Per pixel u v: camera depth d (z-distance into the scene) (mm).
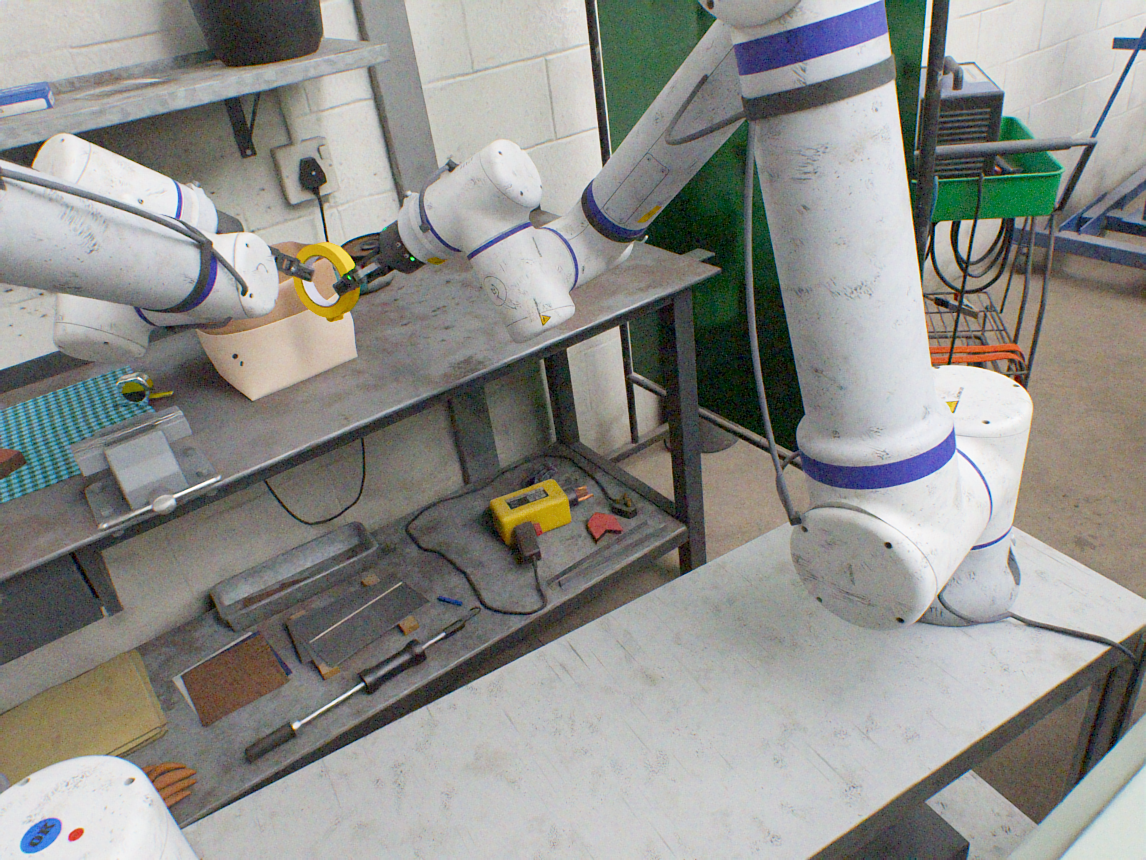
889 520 866
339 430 1348
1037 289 3342
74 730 1703
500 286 1155
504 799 960
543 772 984
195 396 1516
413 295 1790
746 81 765
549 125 2151
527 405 2448
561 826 924
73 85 1525
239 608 1989
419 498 2349
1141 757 613
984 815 1425
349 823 960
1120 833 534
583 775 974
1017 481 1021
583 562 1970
